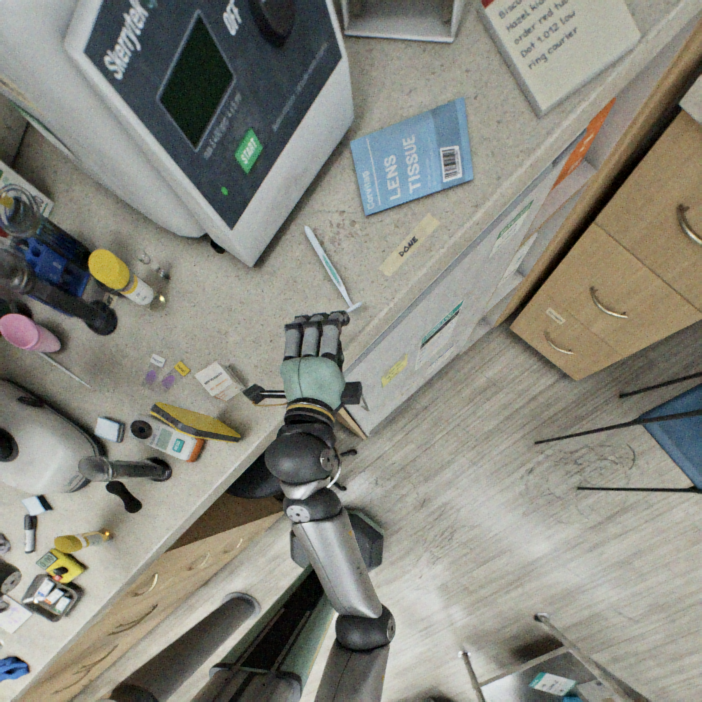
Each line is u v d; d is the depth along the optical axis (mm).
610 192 578
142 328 375
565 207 536
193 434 306
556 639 1419
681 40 326
